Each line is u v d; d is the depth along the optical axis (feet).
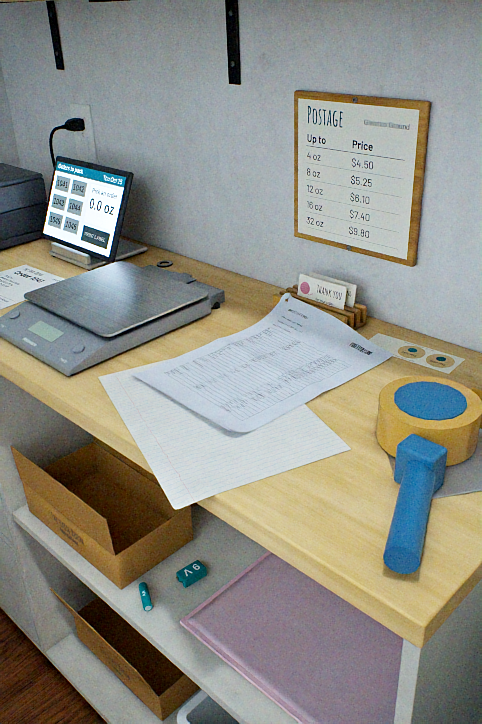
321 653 3.246
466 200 2.897
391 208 3.117
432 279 3.160
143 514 4.177
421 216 3.078
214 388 2.903
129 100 4.205
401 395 2.475
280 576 3.677
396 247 3.177
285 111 3.395
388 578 1.955
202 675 3.196
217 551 3.894
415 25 2.771
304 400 2.792
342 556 2.036
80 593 4.931
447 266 3.079
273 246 3.802
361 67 3.011
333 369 3.011
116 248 4.057
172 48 3.781
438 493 2.259
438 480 2.238
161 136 4.120
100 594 3.678
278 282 3.880
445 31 2.695
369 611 1.947
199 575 3.695
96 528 3.553
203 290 3.507
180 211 4.257
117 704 4.487
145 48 3.933
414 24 2.772
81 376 3.049
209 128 3.810
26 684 5.052
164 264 4.250
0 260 4.424
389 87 2.953
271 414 2.710
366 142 3.081
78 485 4.446
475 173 2.825
